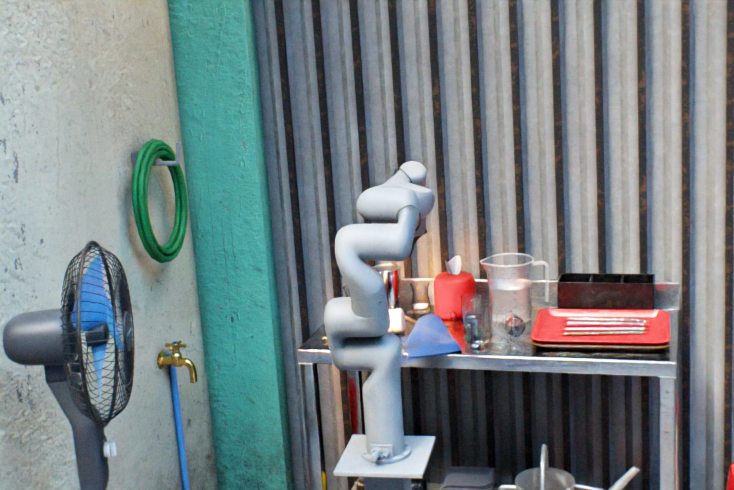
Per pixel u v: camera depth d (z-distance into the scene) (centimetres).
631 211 327.8
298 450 381.4
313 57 343.9
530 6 324.8
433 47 331.3
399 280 334.7
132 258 327.3
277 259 366.6
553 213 334.4
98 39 308.7
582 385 347.5
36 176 279.9
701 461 342.6
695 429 340.8
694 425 340.5
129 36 325.4
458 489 337.8
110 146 315.0
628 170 325.4
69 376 241.9
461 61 331.5
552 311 319.6
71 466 295.6
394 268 335.2
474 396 357.1
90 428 252.9
